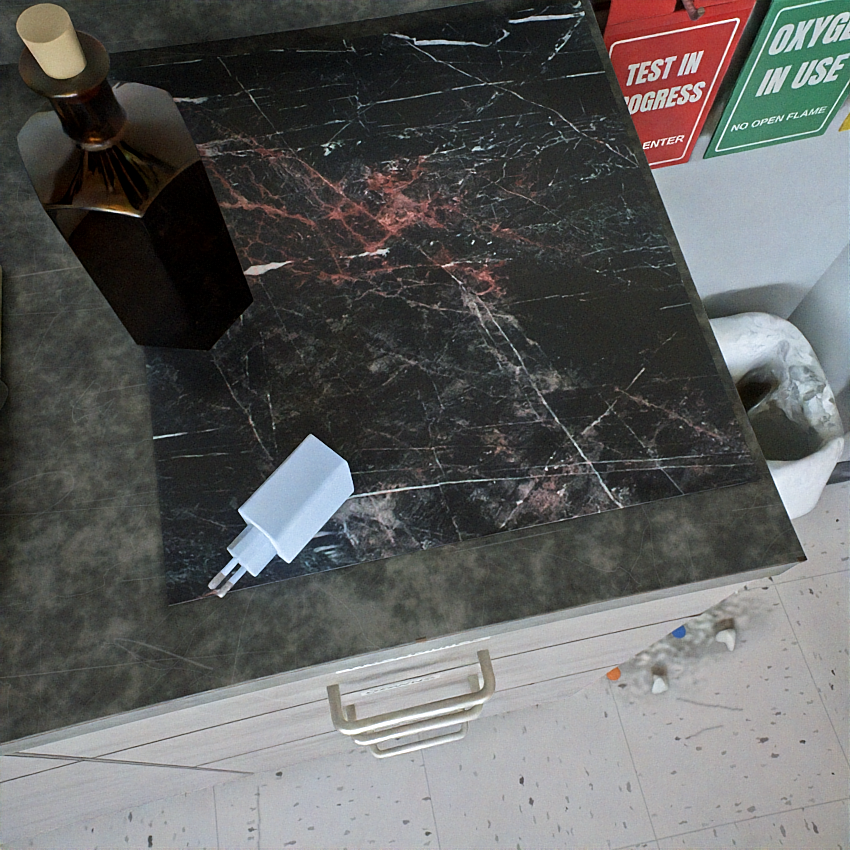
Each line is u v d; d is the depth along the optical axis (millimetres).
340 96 588
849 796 1256
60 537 466
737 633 1341
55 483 478
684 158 822
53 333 516
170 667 440
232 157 567
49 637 446
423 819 1233
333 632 447
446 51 605
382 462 483
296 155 568
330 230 545
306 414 494
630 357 511
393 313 522
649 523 473
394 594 455
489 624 450
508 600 455
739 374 1176
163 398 497
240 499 473
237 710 553
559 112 585
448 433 490
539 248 542
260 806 1238
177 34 598
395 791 1247
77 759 584
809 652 1332
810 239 1093
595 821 1236
